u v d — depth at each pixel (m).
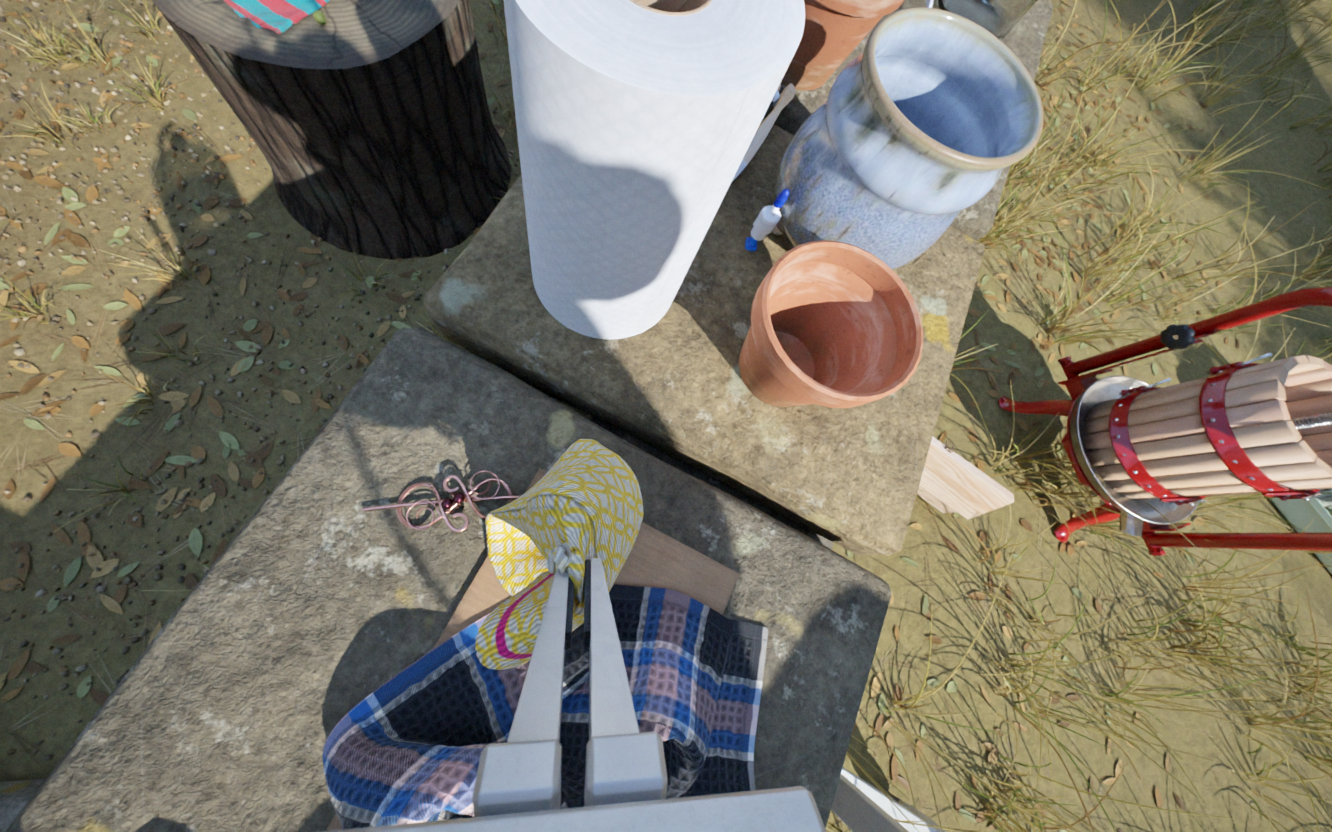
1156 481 1.038
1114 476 1.106
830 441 0.401
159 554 0.868
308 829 0.268
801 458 0.391
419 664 0.294
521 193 0.409
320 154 0.864
